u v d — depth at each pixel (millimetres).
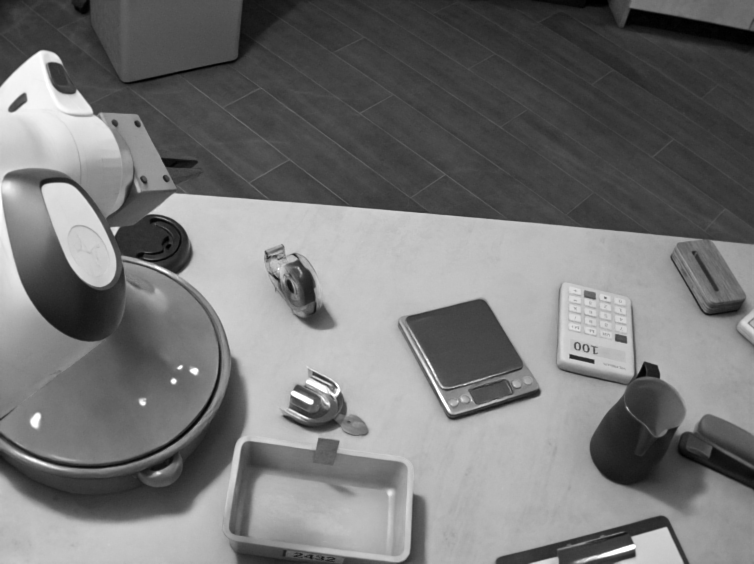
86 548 935
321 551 925
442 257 1290
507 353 1177
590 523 1052
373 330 1188
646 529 1053
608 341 1216
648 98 3052
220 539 970
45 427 929
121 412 944
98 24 2731
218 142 2564
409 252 1287
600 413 1158
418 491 1047
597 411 1159
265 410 1086
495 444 1105
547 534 1034
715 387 1215
